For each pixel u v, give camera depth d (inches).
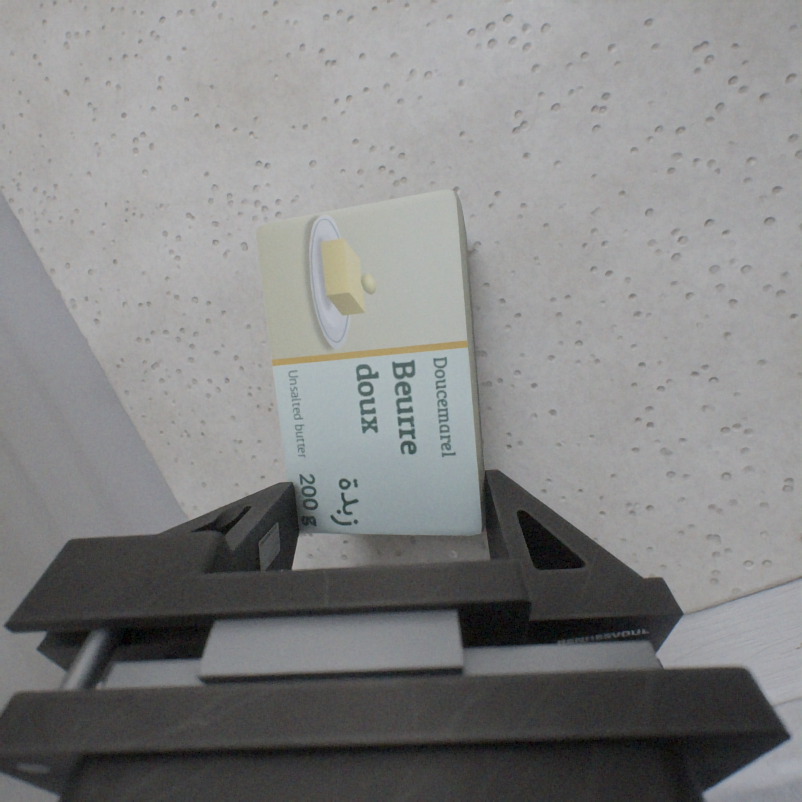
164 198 6.45
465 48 5.22
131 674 2.57
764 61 4.55
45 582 2.82
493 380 5.64
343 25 5.52
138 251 6.67
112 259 6.80
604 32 4.86
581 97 4.99
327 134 5.75
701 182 4.82
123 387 7.07
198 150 6.22
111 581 2.78
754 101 4.62
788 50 4.49
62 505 5.58
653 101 4.83
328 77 5.65
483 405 5.71
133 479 6.69
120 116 6.45
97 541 3.07
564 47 4.97
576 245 5.20
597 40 4.89
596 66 4.92
